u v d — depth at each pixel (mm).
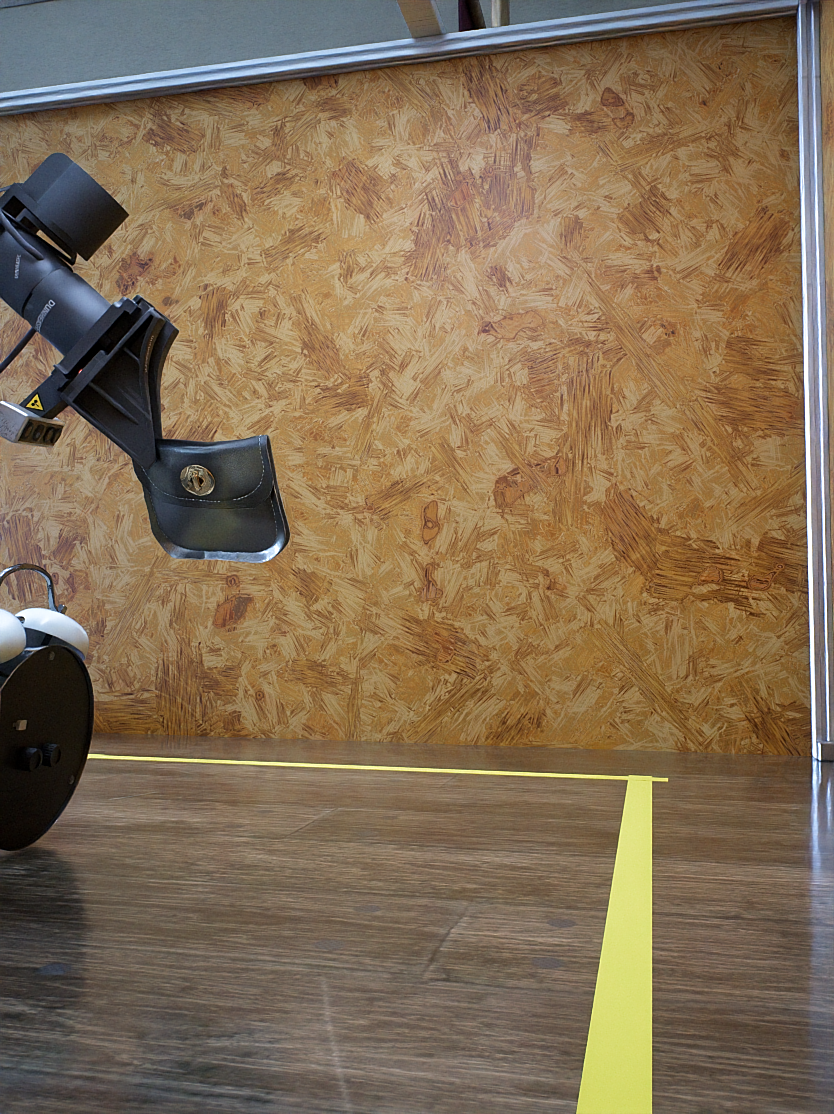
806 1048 310
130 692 1205
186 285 1224
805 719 1029
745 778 869
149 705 1198
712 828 651
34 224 809
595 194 1116
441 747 1080
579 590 1090
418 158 1166
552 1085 284
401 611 1134
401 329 1157
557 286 1118
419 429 1144
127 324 812
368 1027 325
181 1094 277
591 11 2549
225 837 615
